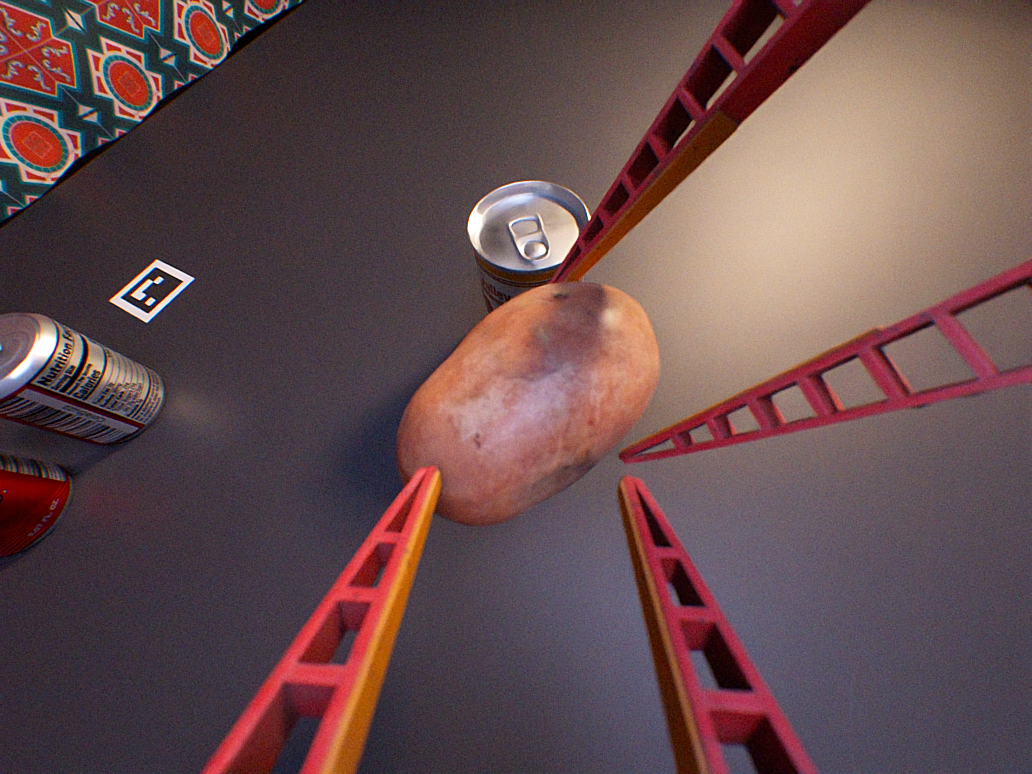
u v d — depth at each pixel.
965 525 0.248
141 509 0.287
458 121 0.464
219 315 0.361
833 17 0.095
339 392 0.318
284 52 0.561
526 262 0.229
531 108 0.466
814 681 0.220
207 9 0.535
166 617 0.255
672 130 0.127
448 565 0.258
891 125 0.413
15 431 0.322
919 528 0.249
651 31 0.522
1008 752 0.202
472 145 0.443
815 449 0.274
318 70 0.534
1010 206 0.356
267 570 0.263
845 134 0.411
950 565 0.240
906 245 0.345
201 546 0.273
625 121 0.444
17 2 0.393
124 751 0.226
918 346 0.303
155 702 0.236
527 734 0.218
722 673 0.067
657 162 0.135
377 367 0.326
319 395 0.318
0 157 0.419
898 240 0.348
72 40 0.434
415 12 0.587
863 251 0.345
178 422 0.316
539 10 0.565
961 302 0.075
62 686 0.242
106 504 0.290
